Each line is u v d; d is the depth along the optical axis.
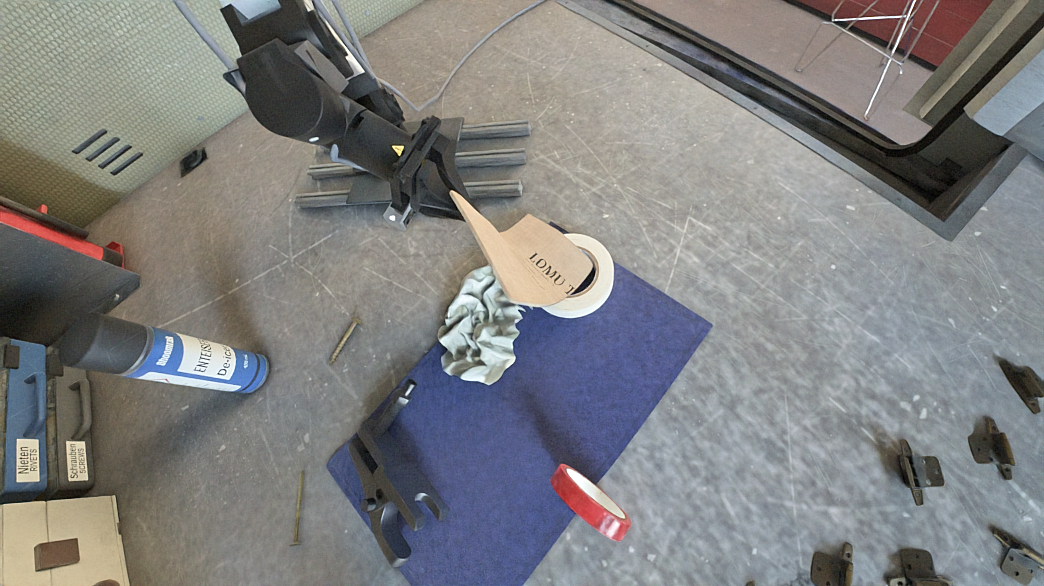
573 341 0.458
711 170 0.534
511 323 0.474
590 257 0.479
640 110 0.603
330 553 0.404
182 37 0.640
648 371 0.429
